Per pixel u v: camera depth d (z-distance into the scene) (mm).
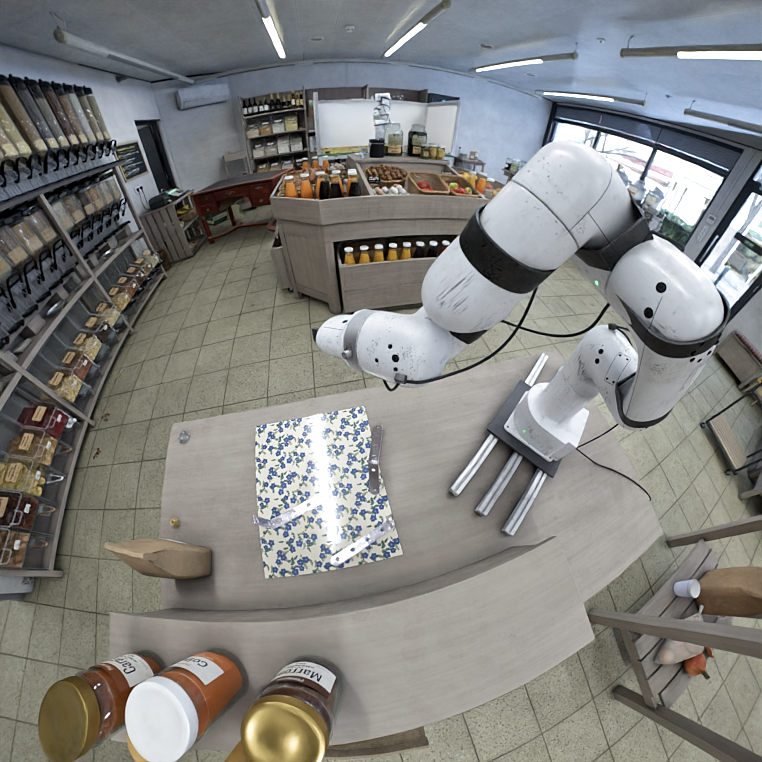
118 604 582
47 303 894
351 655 193
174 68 1282
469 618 224
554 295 2285
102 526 791
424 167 1684
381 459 490
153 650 143
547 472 452
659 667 376
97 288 1249
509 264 159
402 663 189
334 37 1528
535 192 135
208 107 2180
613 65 1056
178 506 384
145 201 1970
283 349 1656
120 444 1110
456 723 486
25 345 674
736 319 1761
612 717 385
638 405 197
